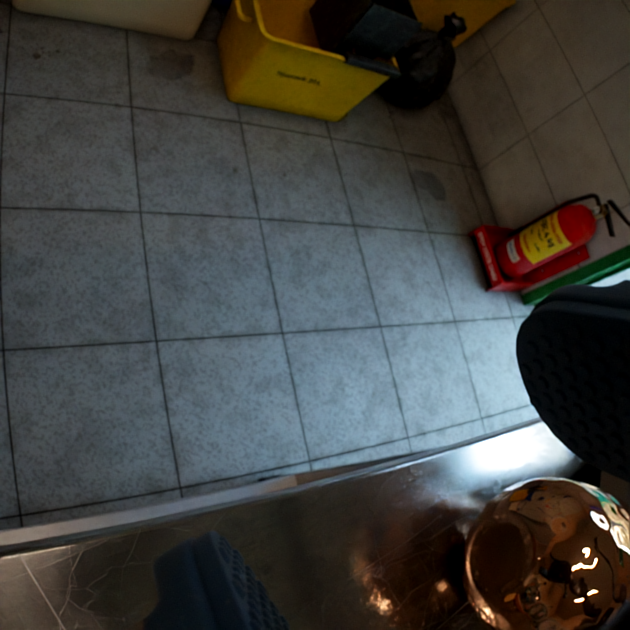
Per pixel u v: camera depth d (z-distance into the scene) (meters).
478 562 0.223
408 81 1.613
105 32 1.210
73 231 1.011
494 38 1.778
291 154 1.407
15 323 0.893
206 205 1.205
